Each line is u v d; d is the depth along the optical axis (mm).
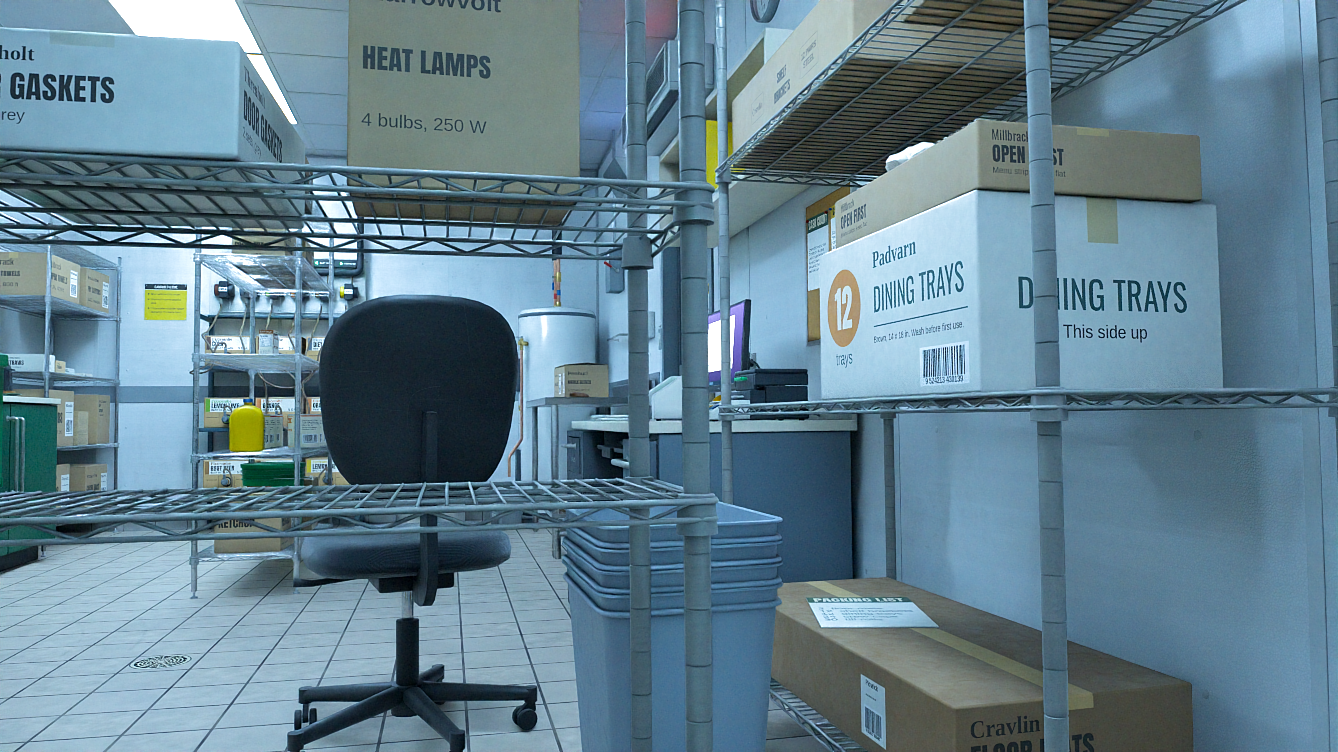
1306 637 1268
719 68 2234
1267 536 1331
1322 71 1134
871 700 1473
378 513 777
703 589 846
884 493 2518
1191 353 1248
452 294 7054
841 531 2617
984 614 1811
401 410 1987
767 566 1403
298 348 4115
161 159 750
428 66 881
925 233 1299
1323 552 1242
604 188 7043
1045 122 1023
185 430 6576
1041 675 1382
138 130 745
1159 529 1538
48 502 896
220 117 758
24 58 731
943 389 1252
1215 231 1268
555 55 914
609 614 1349
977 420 2074
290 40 4789
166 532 739
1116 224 1228
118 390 6427
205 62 758
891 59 1556
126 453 6480
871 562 2594
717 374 3273
